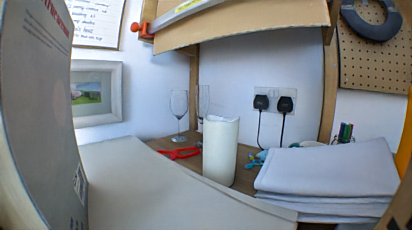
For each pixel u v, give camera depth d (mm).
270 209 156
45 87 72
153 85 549
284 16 198
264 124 497
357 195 97
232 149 269
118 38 396
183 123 702
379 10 173
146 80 521
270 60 461
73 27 130
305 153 207
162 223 133
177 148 477
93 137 374
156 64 547
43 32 56
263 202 172
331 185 131
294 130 429
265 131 496
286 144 448
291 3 185
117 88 410
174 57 615
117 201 154
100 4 314
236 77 552
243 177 314
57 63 95
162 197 181
